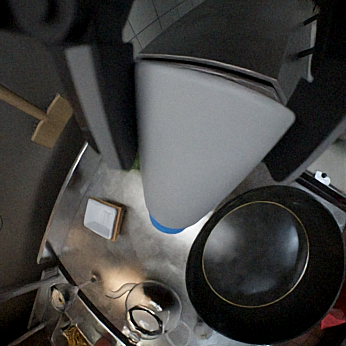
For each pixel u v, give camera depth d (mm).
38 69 198
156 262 306
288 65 160
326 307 120
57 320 312
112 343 251
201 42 202
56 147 342
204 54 190
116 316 285
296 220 240
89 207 346
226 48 183
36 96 227
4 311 259
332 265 151
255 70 157
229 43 185
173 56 210
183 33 226
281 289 207
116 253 338
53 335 301
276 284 215
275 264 230
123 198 372
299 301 169
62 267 387
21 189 278
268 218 262
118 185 386
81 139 413
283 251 232
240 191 298
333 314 197
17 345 210
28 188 298
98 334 269
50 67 219
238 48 177
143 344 243
